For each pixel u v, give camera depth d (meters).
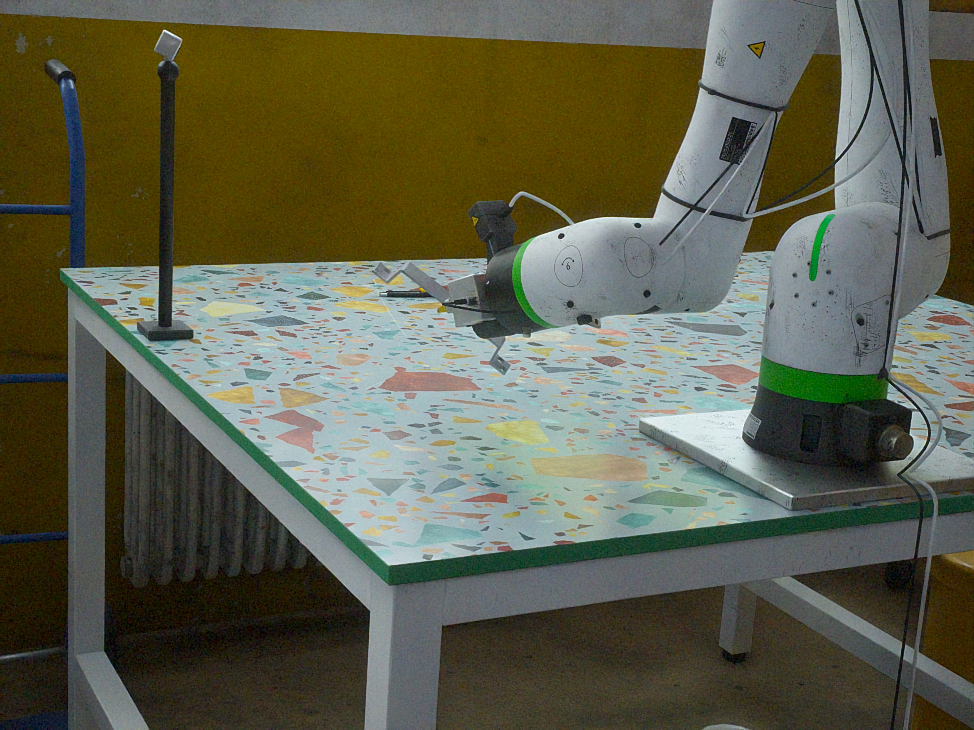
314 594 3.268
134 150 2.859
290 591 3.240
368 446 1.582
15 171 2.773
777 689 3.046
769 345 1.597
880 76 1.674
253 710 2.816
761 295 2.541
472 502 1.432
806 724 2.907
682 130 3.394
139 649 3.035
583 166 3.303
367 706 1.352
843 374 1.554
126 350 2.070
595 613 3.355
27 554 2.961
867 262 1.529
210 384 1.778
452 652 3.113
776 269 1.581
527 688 2.976
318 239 3.069
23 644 3.003
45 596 2.999
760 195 3.535
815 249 1.535
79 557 2.452
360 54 3.012
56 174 2.807
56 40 2.749
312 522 1.453
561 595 1.365
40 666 2.937
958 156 3.775
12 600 2.971
